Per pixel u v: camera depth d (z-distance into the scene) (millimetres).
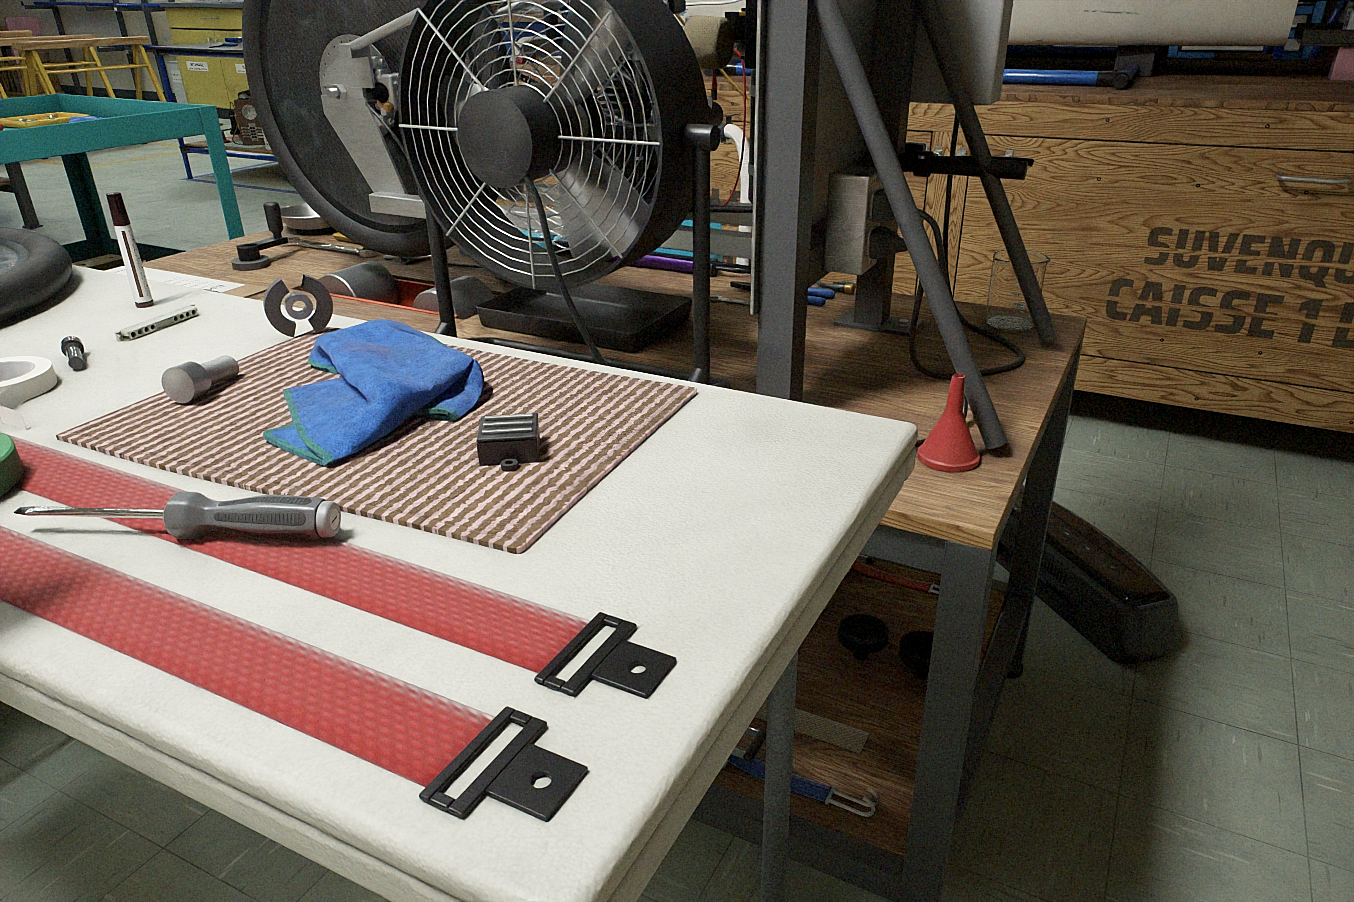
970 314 1354
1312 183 1982
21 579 559
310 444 688
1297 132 1959
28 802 1372
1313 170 1972
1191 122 2036
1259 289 2102
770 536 594
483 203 1101
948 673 902
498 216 1109
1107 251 2213
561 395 790
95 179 5718
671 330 1308
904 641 1358
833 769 1192
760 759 1208
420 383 752
